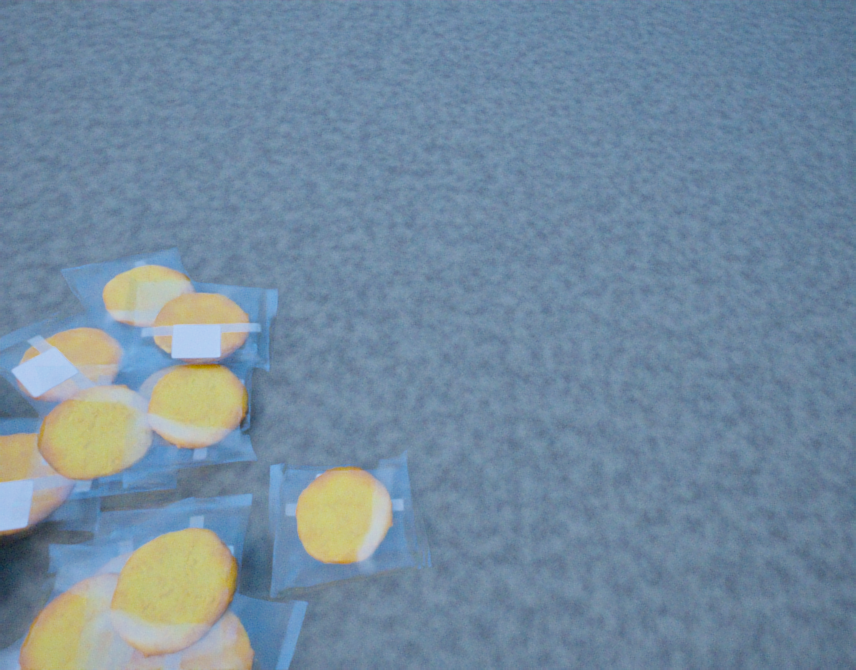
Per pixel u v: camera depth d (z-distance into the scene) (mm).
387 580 414
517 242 607
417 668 386
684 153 715
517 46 810
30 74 677
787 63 855
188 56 725
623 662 400
